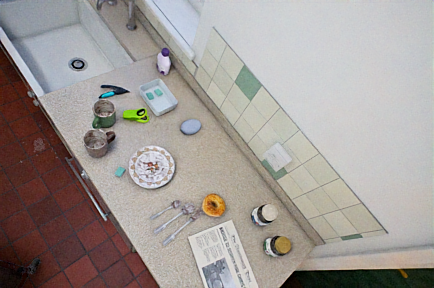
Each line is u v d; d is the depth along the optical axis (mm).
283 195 1161
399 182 740
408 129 655
